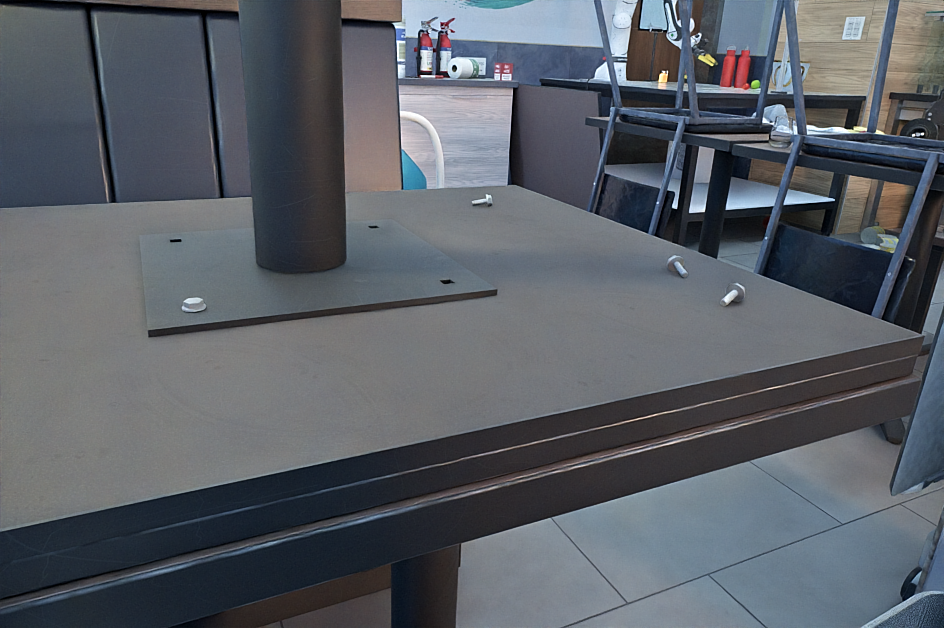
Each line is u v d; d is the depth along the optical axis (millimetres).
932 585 1132
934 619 438
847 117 4030
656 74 5588
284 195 530
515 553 1418
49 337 426
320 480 311
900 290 1586
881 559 1447
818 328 497
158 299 483
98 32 1173
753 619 1275
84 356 403
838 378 463
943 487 1710
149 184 1249
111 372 385
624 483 396
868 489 1689
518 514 367
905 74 4096
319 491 314
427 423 346
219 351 417
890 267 1580
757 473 1735
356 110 1387
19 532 261
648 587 1342
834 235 4286
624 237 730
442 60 3638
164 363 398
